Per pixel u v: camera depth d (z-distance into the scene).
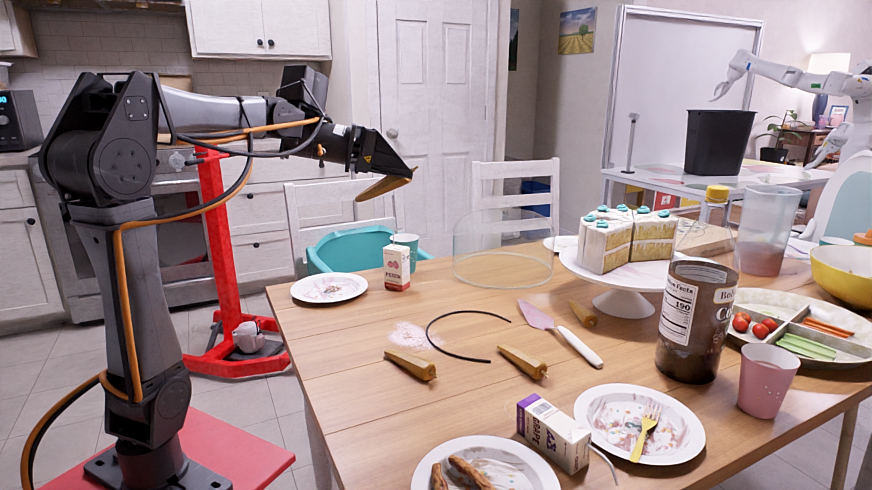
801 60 5.660
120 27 2.698
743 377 0.728
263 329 2.487
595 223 1.022
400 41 2.810
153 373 0.521
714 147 2.848
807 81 2.358
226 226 2.116
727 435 0.687
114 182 0.451
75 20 2.598
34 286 2.370
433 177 3.152
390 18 2.737
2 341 2.390
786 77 2.459
